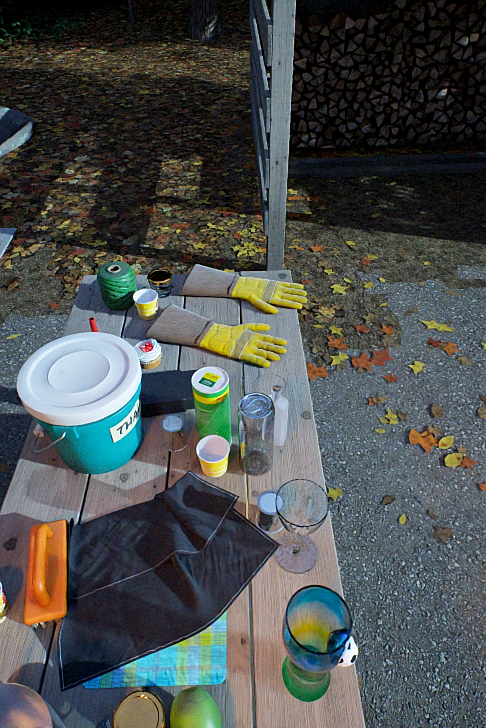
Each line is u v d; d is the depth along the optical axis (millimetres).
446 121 3962
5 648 767
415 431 2046
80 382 886
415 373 2280
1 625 791
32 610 764
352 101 3848
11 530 903
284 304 1337
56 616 762
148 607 801
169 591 818
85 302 1378
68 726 697
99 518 910
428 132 3995
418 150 4057
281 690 721
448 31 3548
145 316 1310
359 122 3959
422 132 4017
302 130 3979
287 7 2002
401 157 3881
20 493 956
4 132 4081
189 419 1077
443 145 4112
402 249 3020
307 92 3824
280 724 693
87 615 796
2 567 856
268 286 1384
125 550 867
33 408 841
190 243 3119
